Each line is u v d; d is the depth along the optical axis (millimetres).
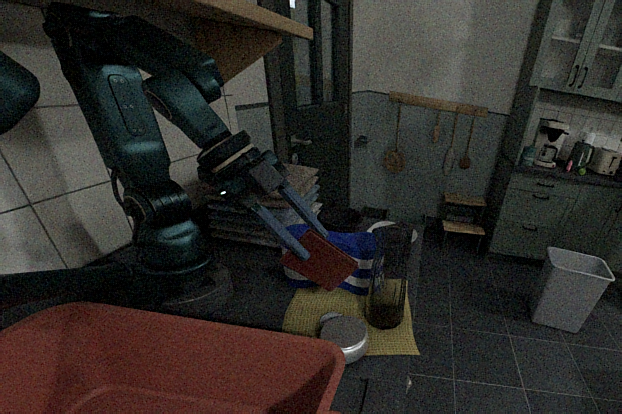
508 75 2508
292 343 369
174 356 387
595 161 2507
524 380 1684
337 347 369
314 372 386
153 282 500
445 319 2017
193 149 758
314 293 670
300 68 1885
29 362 336
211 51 728
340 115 1928
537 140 2460
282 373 390
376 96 2625
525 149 2286
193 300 539
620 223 2541
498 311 2178
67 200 504
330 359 369
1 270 436
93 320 370
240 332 367
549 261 1993
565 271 1864
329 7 1632
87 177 529
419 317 1995
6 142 421
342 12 1691
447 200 2757
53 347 357
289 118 1252
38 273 252
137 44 341
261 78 1014
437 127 2676
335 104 1801
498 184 2716
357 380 501
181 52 349
